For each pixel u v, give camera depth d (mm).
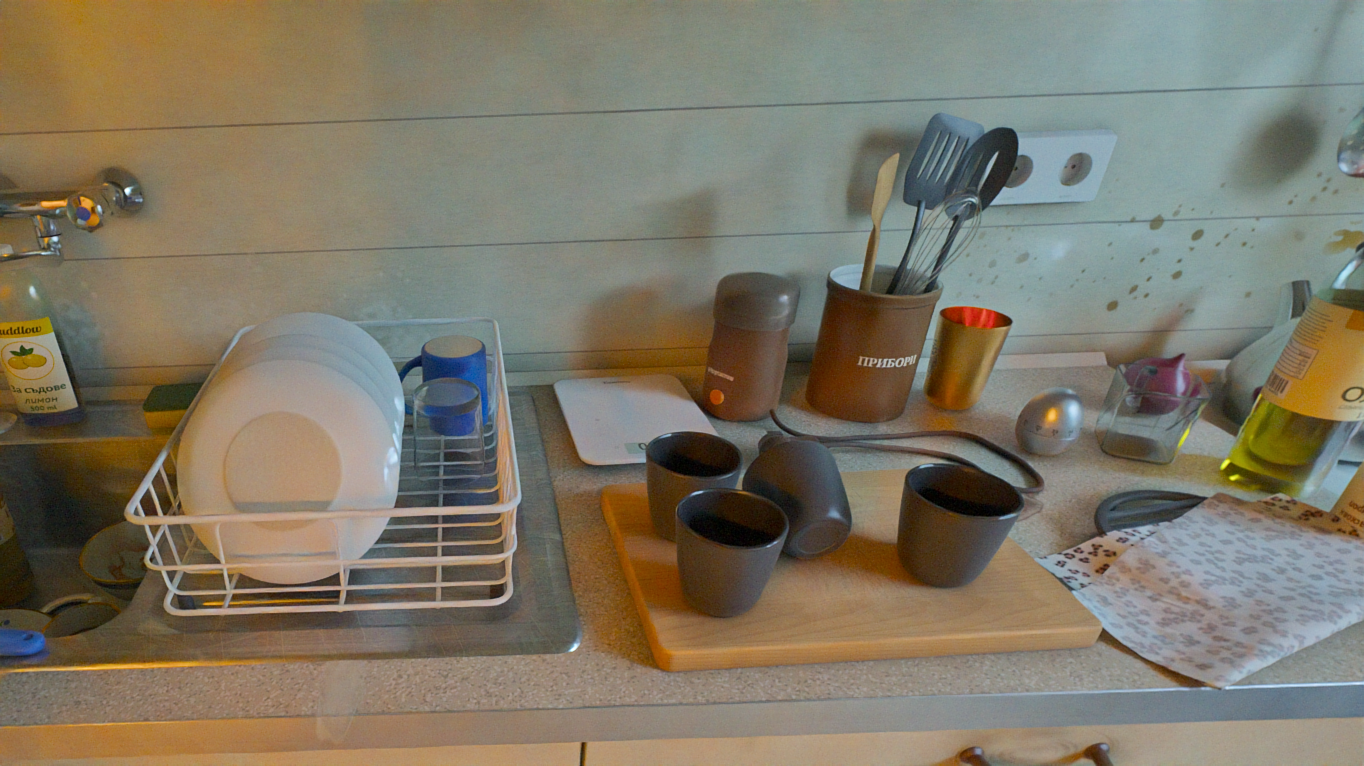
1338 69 908
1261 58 901
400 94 909
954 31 883
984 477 663
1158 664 612
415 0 861
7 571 944
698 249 1008
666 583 681
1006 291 1042
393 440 694
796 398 1025
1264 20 881
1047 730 674
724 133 936
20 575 960
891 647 617
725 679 614
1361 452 862
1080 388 1023
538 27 876
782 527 612
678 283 1031
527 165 952
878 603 650
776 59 896
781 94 915
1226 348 1089
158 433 994
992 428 940
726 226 993
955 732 674
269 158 944
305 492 676
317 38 879
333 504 677
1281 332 921
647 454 706
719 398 963
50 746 607
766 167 957
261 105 914
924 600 652
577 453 921
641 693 604
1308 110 931
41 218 914
